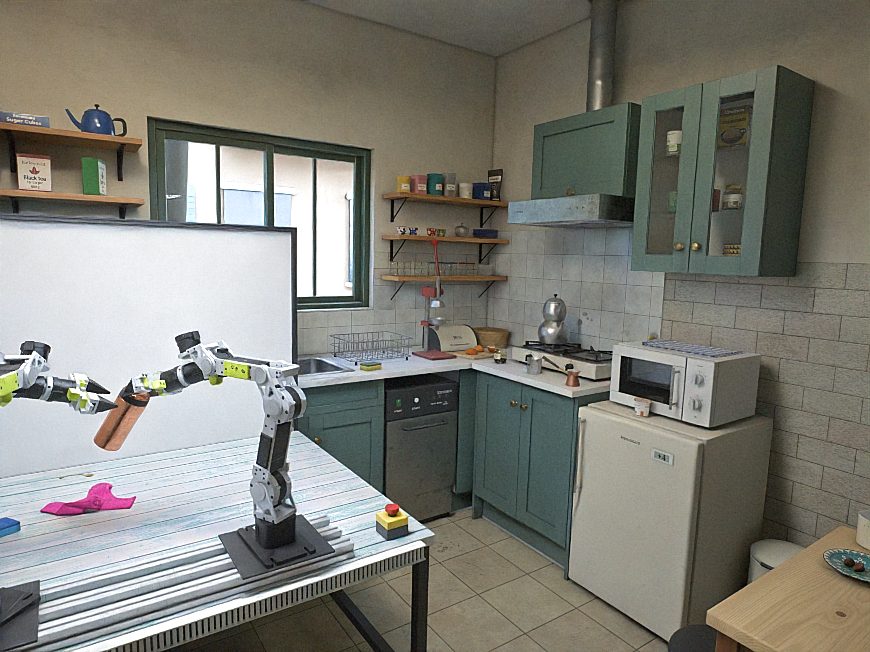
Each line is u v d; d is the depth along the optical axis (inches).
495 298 147.20
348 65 120.34
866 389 79.96
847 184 80.67
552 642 83.94
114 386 79.11
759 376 92.40
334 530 58.12
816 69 83.18
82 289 75.51
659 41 104.48
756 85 79.03
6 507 64.34
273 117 112.63
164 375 57.20
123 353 79.27
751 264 80.90
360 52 121.54
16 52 88.41
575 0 109.79
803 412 87.06
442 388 116.22
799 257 86.48
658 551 82.78
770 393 91.06
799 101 81.26
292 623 86.77
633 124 98.74
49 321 73.78
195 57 103.23
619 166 99.48
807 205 85.18
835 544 57.16
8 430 72.59
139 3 97.15
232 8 105.82
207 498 68.30
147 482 72.46
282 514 53.75
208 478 74.30
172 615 46.22
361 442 107.25
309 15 114.28
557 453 101.08
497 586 98.01
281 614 88.86
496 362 117.76
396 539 59.69
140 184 100.61
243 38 107.59
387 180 129.02
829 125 82.17
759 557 82.93
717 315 97.87
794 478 88.59
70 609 44.60
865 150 78.63
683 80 100.92
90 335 76.68
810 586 49.57
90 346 76.83
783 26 86.63
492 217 147.14
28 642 40.00
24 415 73.40
